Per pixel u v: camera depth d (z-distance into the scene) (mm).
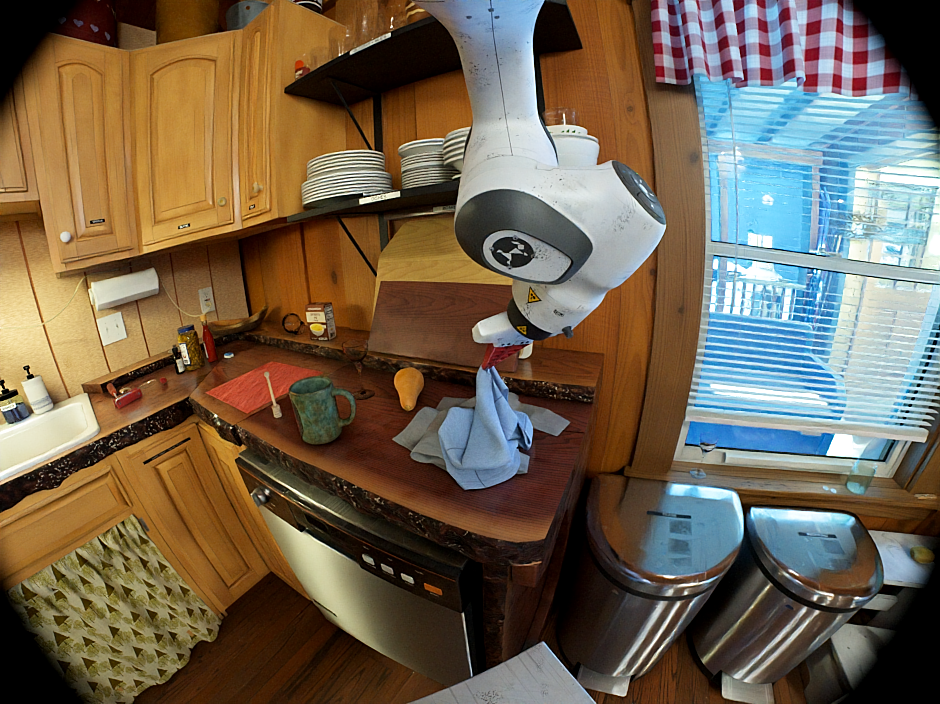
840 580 401
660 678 684
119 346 986
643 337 845
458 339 875
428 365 890
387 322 977
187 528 793
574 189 240
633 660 629
